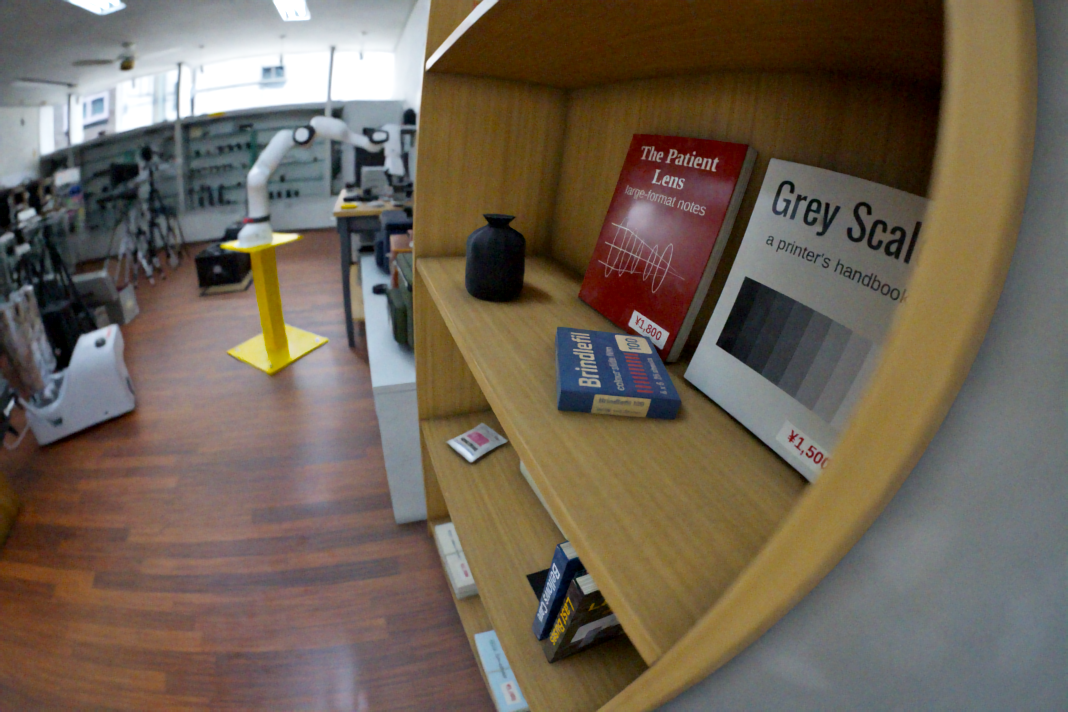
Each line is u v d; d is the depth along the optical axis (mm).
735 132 382
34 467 841
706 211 402
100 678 392
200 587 796
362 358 2107
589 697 403
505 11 292
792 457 290
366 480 1344
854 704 229
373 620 873
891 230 220
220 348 2009
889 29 129
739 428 347
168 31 1975
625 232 525
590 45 377
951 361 53
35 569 516
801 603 340
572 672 439
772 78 315
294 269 3407
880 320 231
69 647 401
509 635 490
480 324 501
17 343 798
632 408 349
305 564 984
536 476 291
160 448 1228
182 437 1320
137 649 534
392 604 930
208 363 1850
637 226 504
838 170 278
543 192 788
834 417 260
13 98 1357
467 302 564
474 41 400
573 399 348
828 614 301
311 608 860
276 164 1655
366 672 732
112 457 1091
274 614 808
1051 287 113
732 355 362
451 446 850
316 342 2185
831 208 269
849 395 251
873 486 72
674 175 446
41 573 522
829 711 256
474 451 836
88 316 1670
